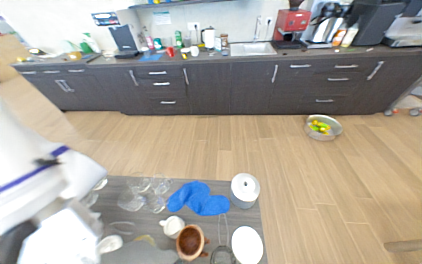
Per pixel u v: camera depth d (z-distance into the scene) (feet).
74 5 5.890
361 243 3.533
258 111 6.748
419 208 3.961
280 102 6.284
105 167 5.627
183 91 6.265
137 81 6.082
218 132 6.547
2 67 12.667
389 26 4.479
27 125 7.938
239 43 6.252
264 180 4.820
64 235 0.709
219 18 5.824
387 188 4.380
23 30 6.748
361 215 3.940
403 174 4.643
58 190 0.677
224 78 5.669
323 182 4.639
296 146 5.705
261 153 5.586
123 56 5.765
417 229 3.648
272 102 6.317
